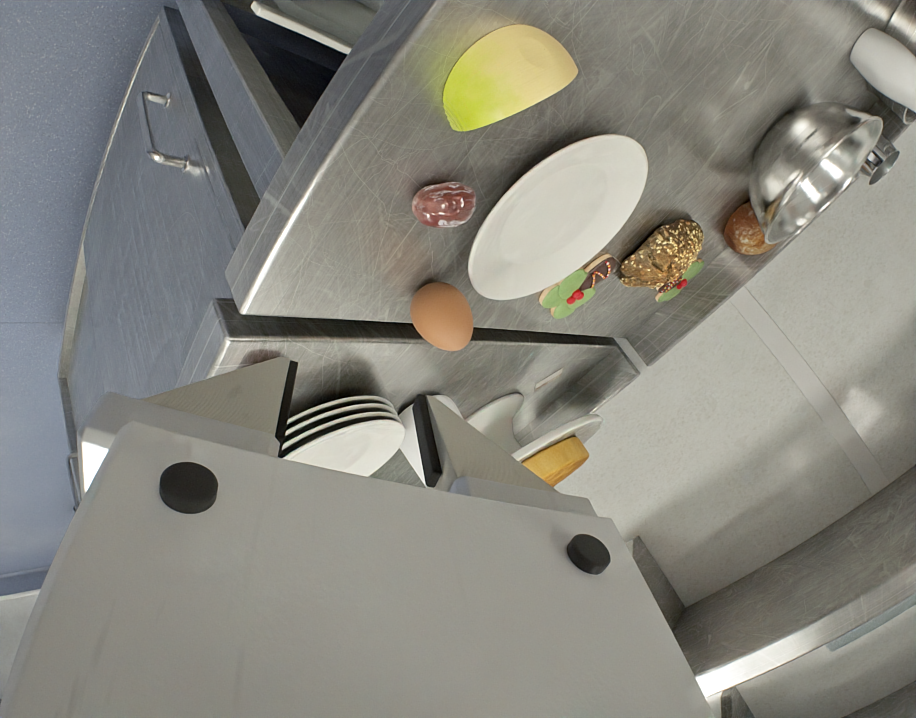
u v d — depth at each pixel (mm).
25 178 793
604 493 884
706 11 261
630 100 310
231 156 444
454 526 59
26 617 1898
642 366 834
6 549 1788
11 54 575
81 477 61
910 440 566
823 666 630
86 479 60
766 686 688
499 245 370
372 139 238
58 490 1721
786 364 684
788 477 686
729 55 312
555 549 62
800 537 671
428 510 60
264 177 327
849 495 625
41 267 985
